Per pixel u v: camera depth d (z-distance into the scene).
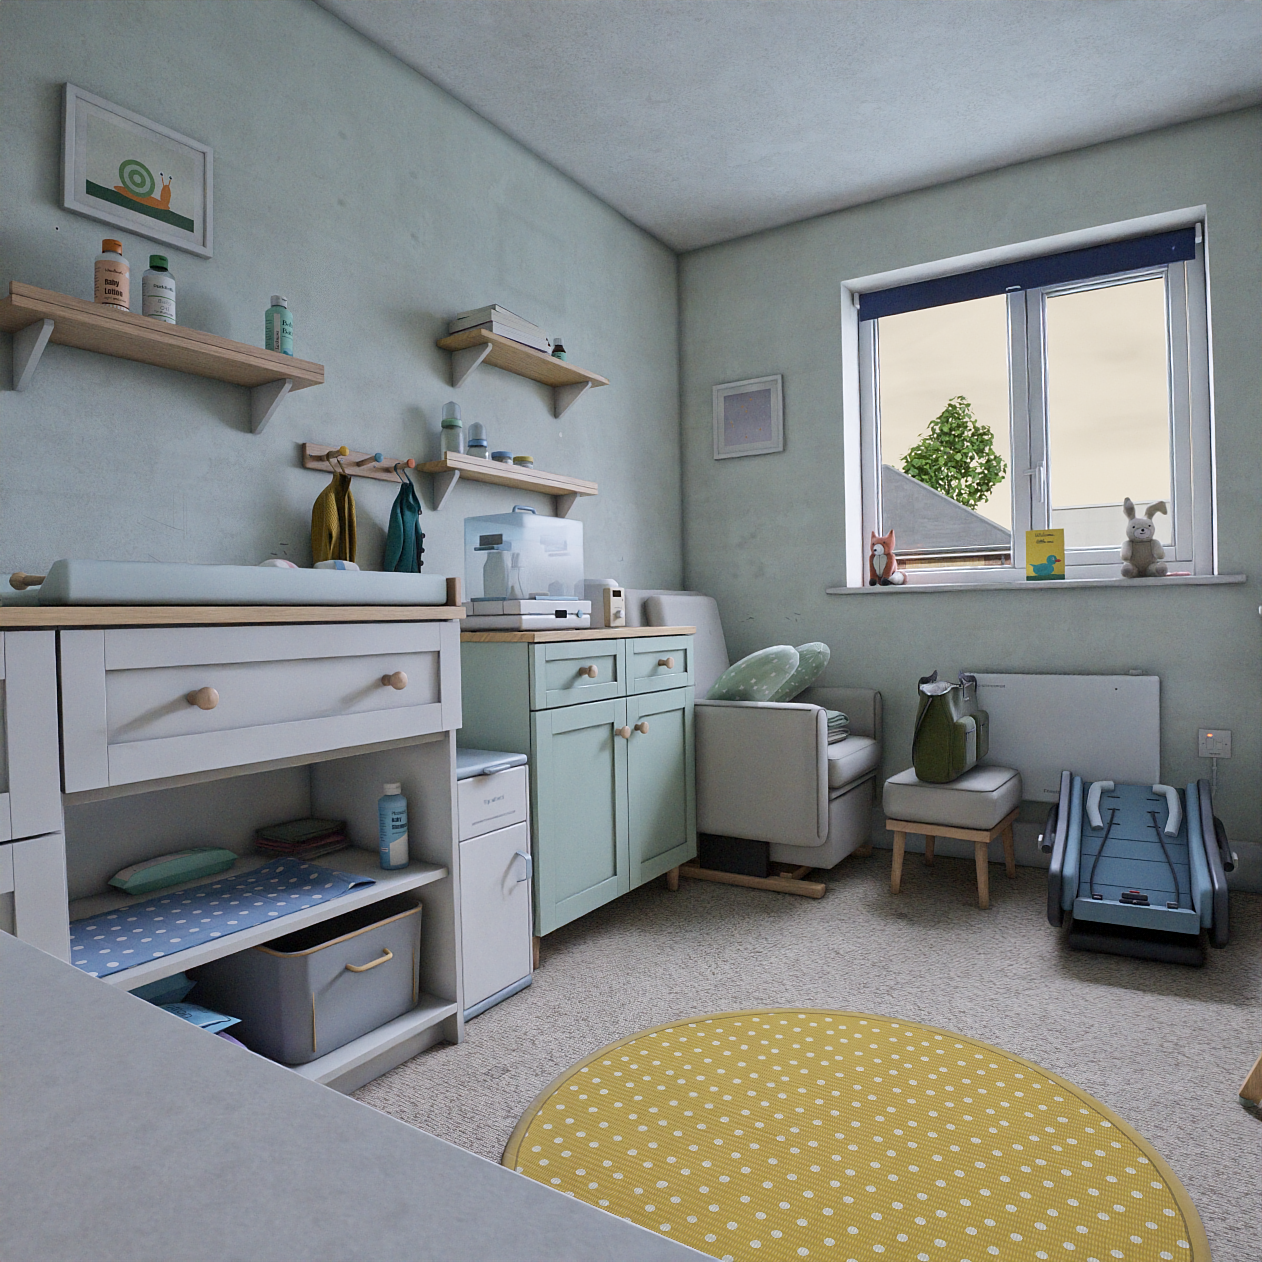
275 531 1.918
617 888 2.308
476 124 2.487
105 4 1.581
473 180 2.476
